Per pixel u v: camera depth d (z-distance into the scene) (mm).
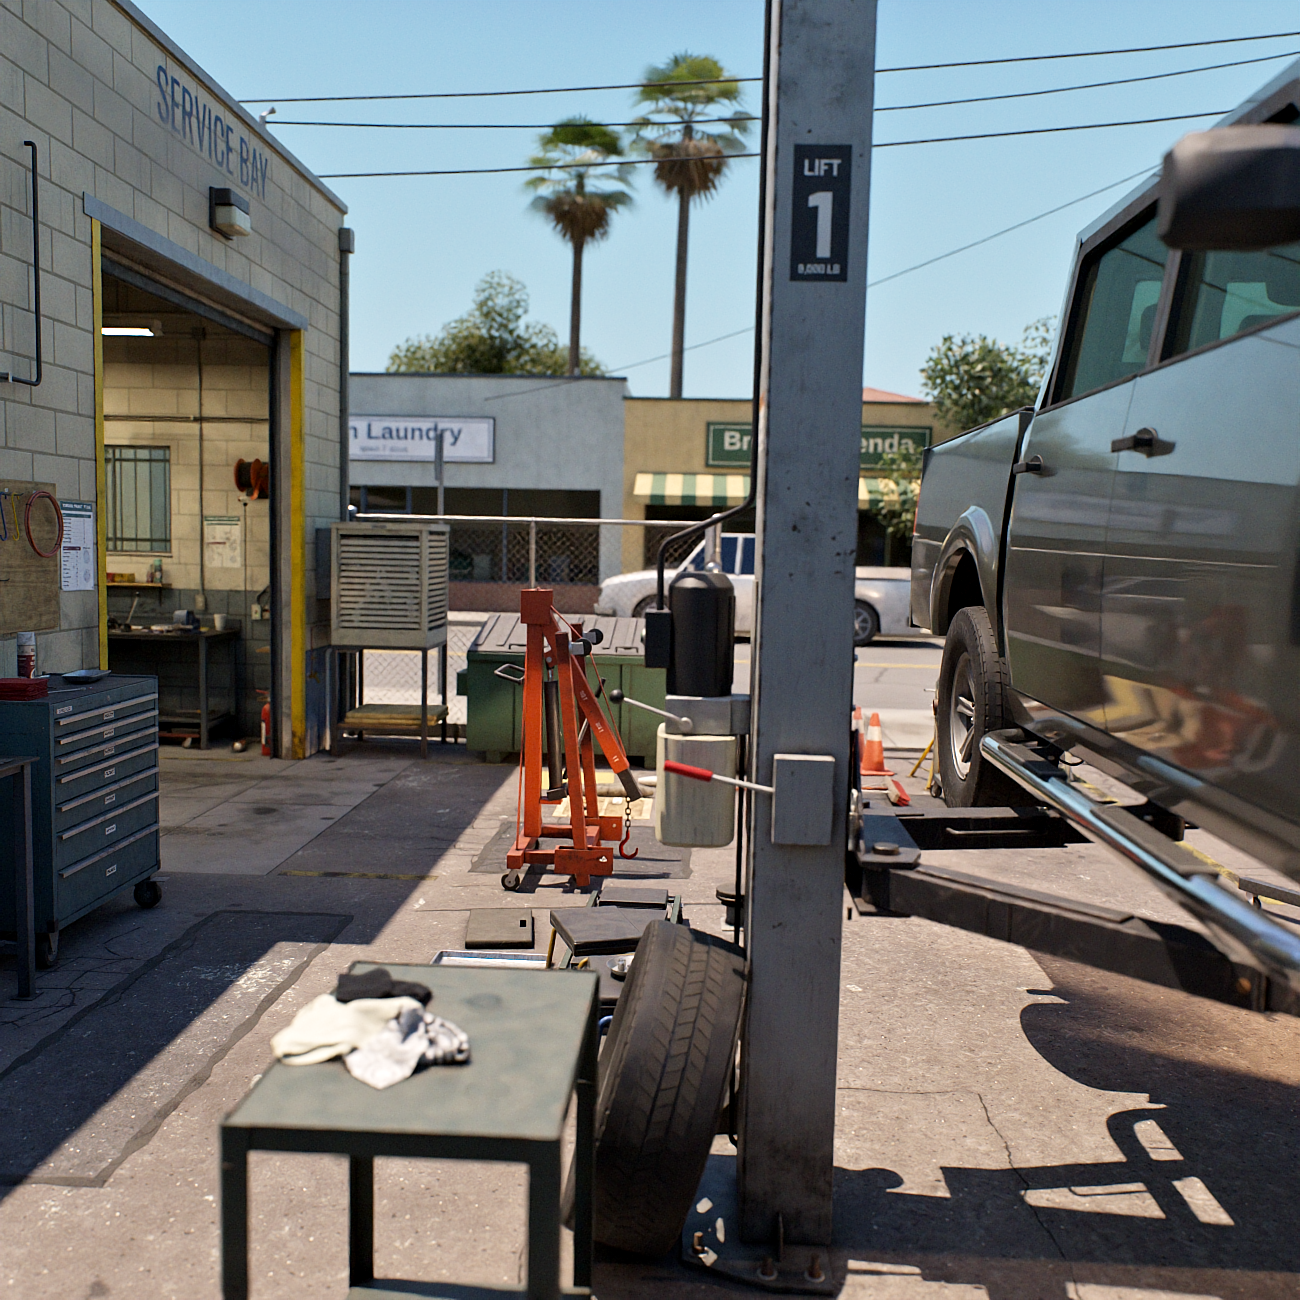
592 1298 2760
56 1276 2795
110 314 9864
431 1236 2989
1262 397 2041
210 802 7708
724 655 2963
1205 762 2222
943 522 4628
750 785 2828
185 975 4703
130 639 9908
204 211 7193
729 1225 3035
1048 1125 3640
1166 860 2139
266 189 8182
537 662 6161
